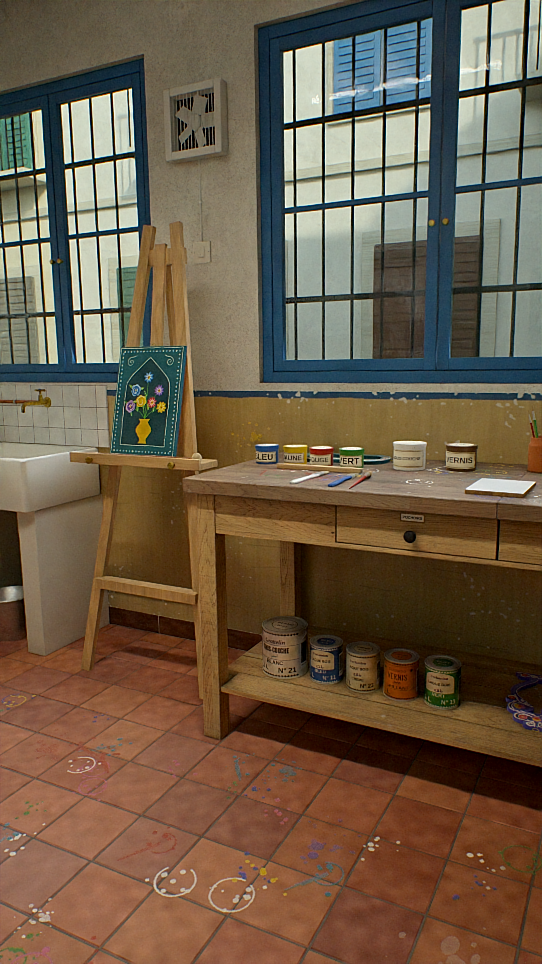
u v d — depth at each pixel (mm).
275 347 2758
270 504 2083
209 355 2867
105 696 2627
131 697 2617
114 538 3262
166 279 2682
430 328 2471
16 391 3382
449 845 1796
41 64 3013
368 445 2615
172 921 1562
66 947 1496
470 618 2545
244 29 2572
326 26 2465
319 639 2336
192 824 1890
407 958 1459
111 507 2772
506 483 1936
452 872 1702
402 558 2627
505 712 2092
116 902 1619
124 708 2534
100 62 2877
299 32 2512
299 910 1589
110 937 1524
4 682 2757
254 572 2939
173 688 2685
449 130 2336
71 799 2006
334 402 2650
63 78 3010
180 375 2565
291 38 2529
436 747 2253
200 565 2230
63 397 3252
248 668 2416
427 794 2008
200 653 2597
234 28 2589
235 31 2590
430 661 2155
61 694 2647
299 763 2172
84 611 3195
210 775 2115
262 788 2047
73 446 3241
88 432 3217
